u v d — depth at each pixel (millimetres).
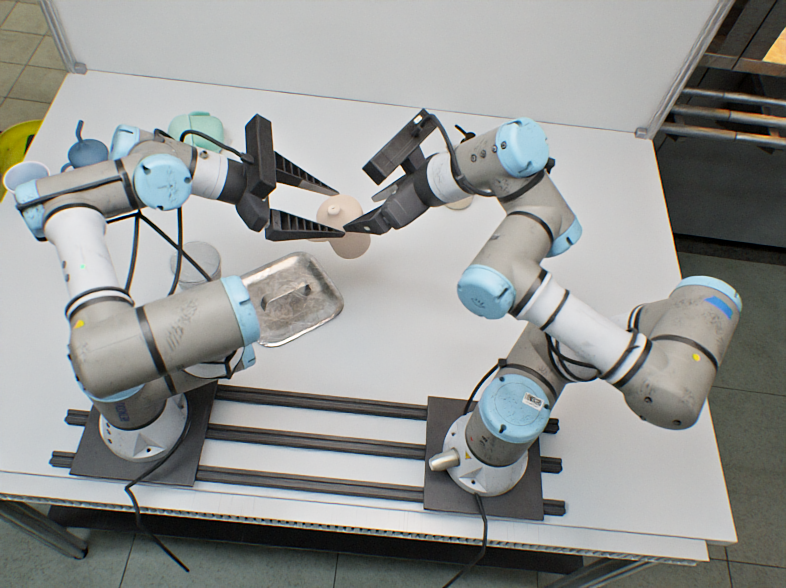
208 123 1269
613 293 1216
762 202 2153
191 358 631
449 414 1030
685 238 2452
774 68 1609
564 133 1441
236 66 1388
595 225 1303
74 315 627
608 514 992
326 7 1254
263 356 1087
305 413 1039
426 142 1390
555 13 1229
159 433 919
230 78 1417
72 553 1611
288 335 1105
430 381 1087
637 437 1064
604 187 1362
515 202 718
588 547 966
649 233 1303
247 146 859
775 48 1628
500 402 825
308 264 1191
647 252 1276
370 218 839
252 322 641
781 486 1953
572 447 1045
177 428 946
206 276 836
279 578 1703
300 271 1181
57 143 1303
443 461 933
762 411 2084
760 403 2099
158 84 1419
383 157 769
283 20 1285
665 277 1247
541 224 706
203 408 1002
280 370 1076
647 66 1312
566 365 848
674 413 643
